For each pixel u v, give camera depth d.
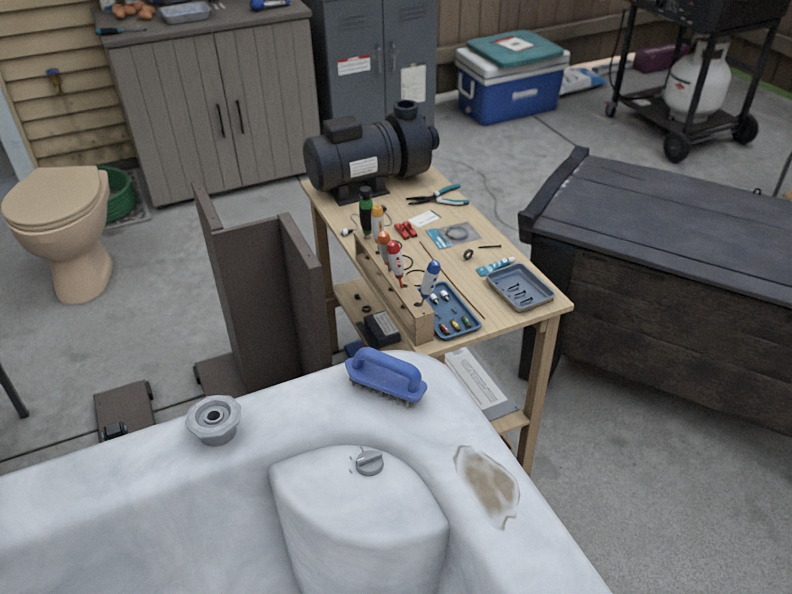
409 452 1.144
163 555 1.161
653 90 4.100
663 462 2.205
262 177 3.522
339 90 3.436
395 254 1.518
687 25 3.297
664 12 3.404
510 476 1.090
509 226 3.260
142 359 2.608
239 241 1.923
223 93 3.177
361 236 1.771
